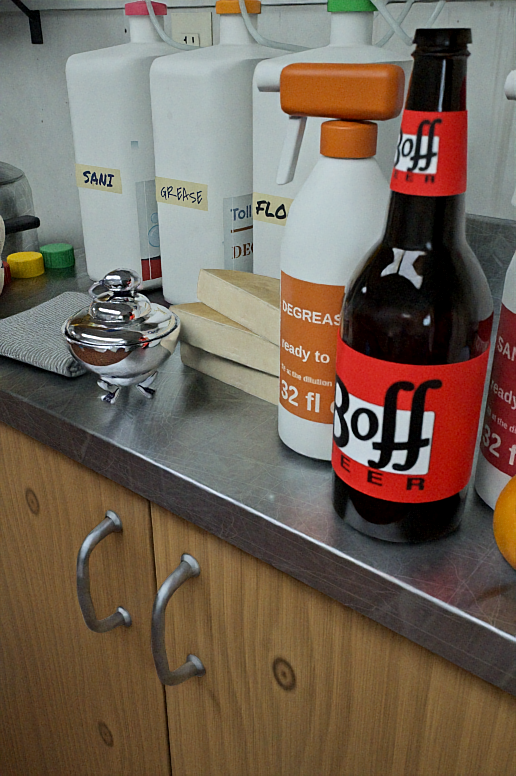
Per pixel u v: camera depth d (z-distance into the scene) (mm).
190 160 716
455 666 438
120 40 1043
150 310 585
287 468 516
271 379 598
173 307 637
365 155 448
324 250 452
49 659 838
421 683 462
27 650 872
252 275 654
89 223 850
